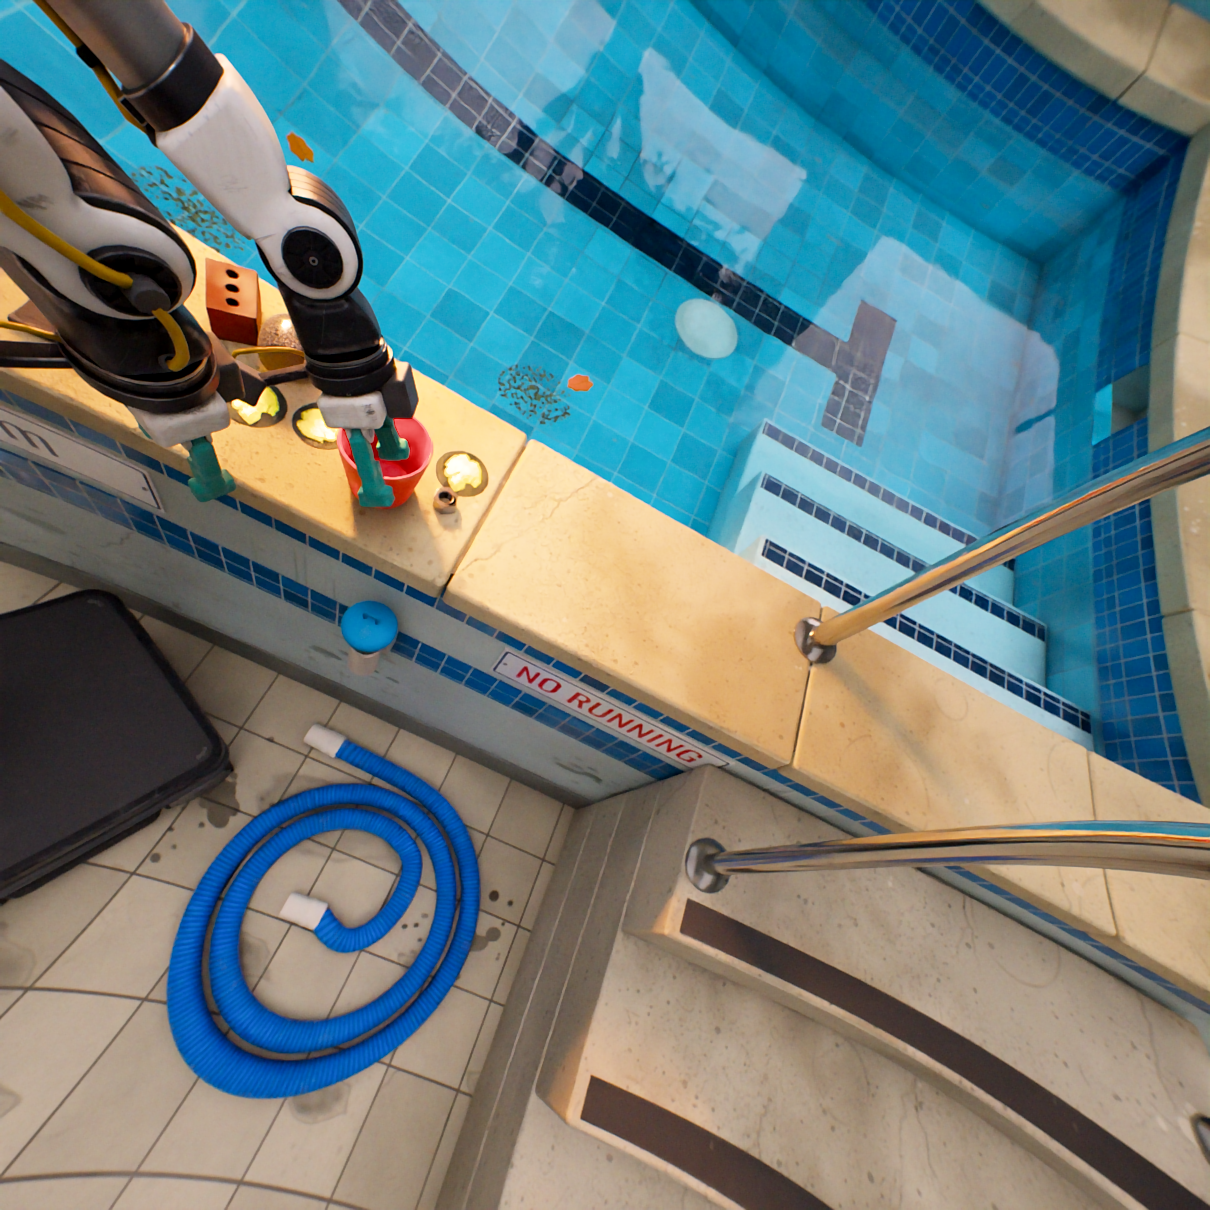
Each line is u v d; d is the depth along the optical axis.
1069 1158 1.061
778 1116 1.082
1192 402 1.781
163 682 1.218
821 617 1.075
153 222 0.346
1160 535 1.587
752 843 1.054
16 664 1.164
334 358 0.508
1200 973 1.055
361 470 0.568
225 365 0.456
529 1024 1.255
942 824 0.995
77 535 1.197
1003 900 1.158
